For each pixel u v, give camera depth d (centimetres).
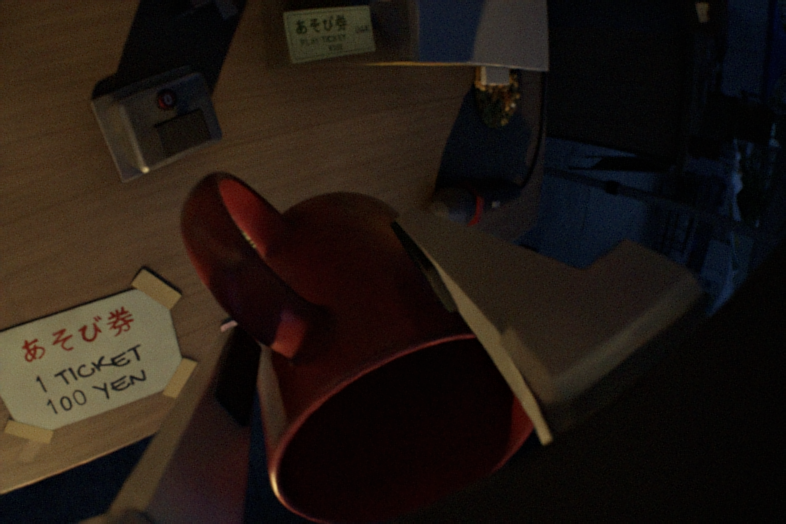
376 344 7.9
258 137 29.8
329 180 34.2
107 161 25.2
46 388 28.0
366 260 10.7
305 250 12.7
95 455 32.1
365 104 33.4
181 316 31.8
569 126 117.5
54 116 22.6
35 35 20.3
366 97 33.2
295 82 29.6
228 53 26.4
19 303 25.2
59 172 23.9
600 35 92.6
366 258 10.8
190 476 6.3
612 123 101.5
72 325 27.5
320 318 8.9
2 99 20.7
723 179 518.5
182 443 6.6
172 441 6.8
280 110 29.9
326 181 34.1
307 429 13.9
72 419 29.9
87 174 24.9
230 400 8.4
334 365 8.2
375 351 7.8
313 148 32.4
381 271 10.0
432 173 40.5
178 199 28.5
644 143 92.9
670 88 77.6
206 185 10.4
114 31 22.5
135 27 23.0
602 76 98.4
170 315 31.2
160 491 5.5
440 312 8.1
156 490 5.5
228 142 28.8
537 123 49.4
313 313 8.8
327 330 9.0
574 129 116.1
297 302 8.5
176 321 31.7
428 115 37.6
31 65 20.8
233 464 7.4
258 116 29.2
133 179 26.4
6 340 25.4
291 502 9.9
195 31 24.8
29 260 24.7
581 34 98.7
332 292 10.2
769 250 348.9
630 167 175.2
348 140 33.8
